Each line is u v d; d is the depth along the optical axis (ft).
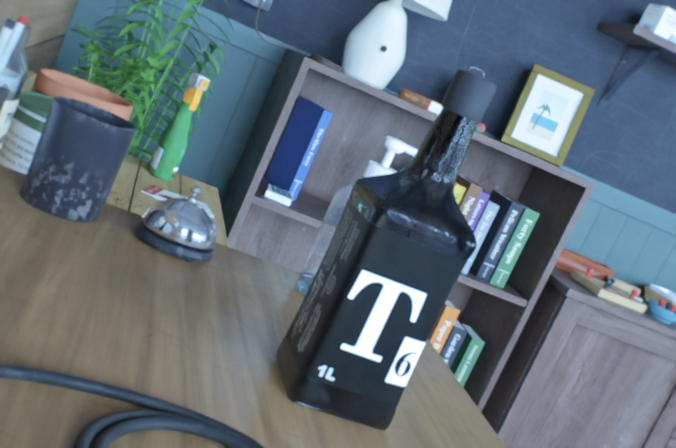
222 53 6.602
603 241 8.434
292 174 7.116
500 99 7.856
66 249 2.389
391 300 2.001
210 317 2.351
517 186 8.045
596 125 8.103
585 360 7.212
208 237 2.777
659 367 7.365
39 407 1.546
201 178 7.518
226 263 2.923
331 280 2.050
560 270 7.803
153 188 5.233
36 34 5.450
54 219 2.598
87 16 7.000
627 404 7.402
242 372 2.080
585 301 6.990
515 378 7.261
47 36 5.999
